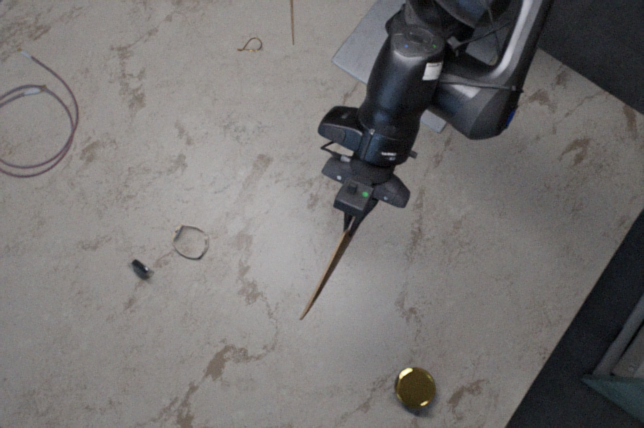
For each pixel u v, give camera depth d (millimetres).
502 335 1509
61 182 1554
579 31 2453
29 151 1566
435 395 1482
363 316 1511
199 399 1469
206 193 1556
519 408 2198
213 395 1472
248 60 1620
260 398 1473
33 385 1468
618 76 2423
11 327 1490
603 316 2260
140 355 1484
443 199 1565
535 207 1566
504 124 992
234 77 1611
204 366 1483
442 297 1522
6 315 1495
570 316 1520
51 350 1482
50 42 1618
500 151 1590
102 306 1503
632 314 2165
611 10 2472
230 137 1583
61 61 1609
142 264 1467
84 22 1629
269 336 1498
